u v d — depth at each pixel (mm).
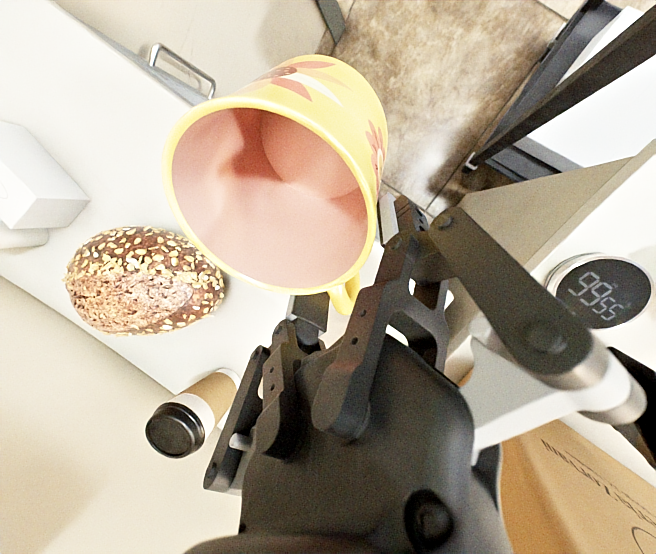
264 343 396
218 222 149
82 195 394
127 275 311
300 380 105
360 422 72
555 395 54
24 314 443
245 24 691
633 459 316
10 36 367
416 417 63
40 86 374
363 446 69
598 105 677
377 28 1004
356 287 189
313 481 75
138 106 353
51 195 363
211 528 360
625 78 660
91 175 391
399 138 1067
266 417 92
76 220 414
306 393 98
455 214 88
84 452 353
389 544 53
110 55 346
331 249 161
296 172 198
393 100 1042
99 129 372
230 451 117
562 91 380
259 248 162
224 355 416
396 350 80
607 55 304
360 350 79
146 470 369
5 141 363
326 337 373
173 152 109
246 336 400
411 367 72
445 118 1020
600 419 58
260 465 96
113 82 353
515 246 369
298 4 796
